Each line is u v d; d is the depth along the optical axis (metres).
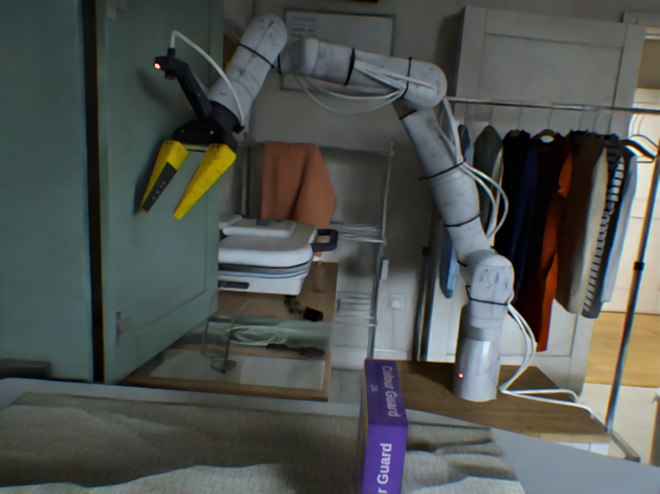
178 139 0.807
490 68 2.410
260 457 0.592
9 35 0.699
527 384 1.165
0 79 0.711
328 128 2.699
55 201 0.742
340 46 0.886
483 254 1.033
